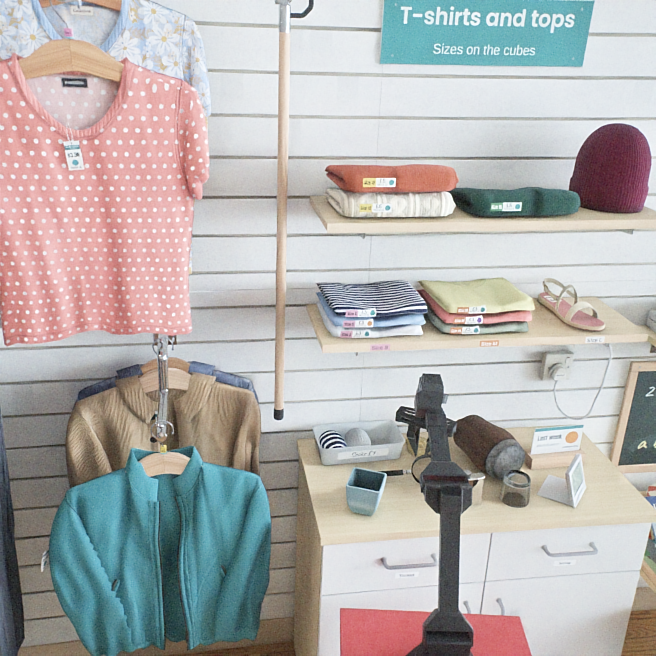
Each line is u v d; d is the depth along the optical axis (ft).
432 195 5.629
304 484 6.912
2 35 5.040
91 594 6.054
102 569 5.975
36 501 7.011
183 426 6.445
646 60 6.289
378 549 6.057
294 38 5.766
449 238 6.633
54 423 6.725
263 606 7.961
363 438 6.860
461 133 6.273
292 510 7.534
